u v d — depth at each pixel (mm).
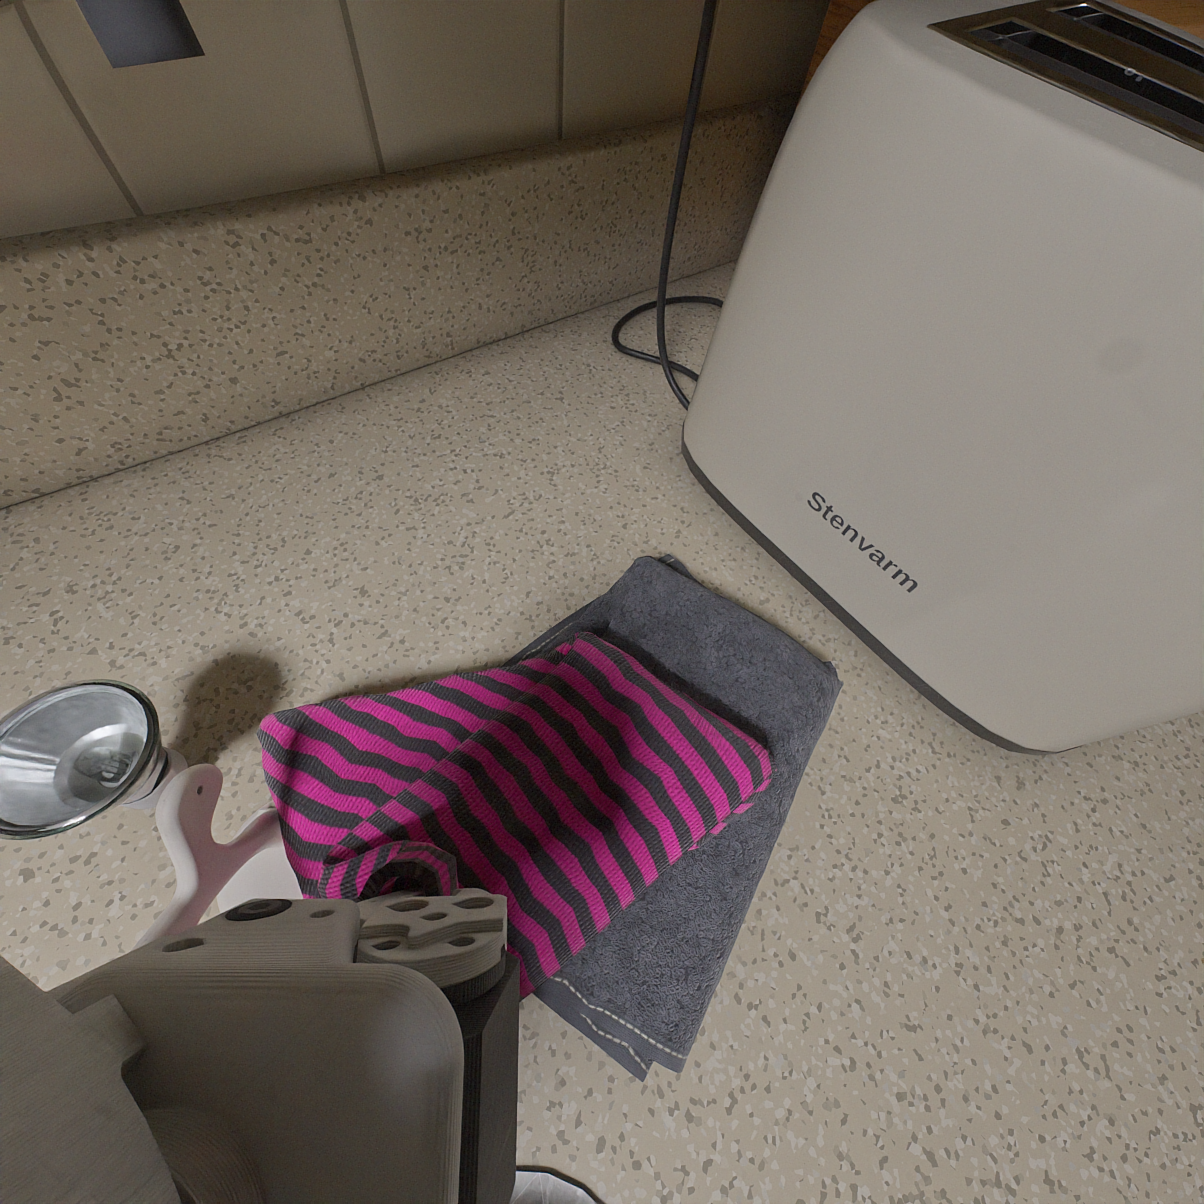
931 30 160
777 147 387
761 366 232
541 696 198
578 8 266
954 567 209
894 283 174
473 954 68
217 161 228
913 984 205
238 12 203
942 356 174
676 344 386
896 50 154
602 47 284
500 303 344
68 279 217
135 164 215
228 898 187
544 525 294
